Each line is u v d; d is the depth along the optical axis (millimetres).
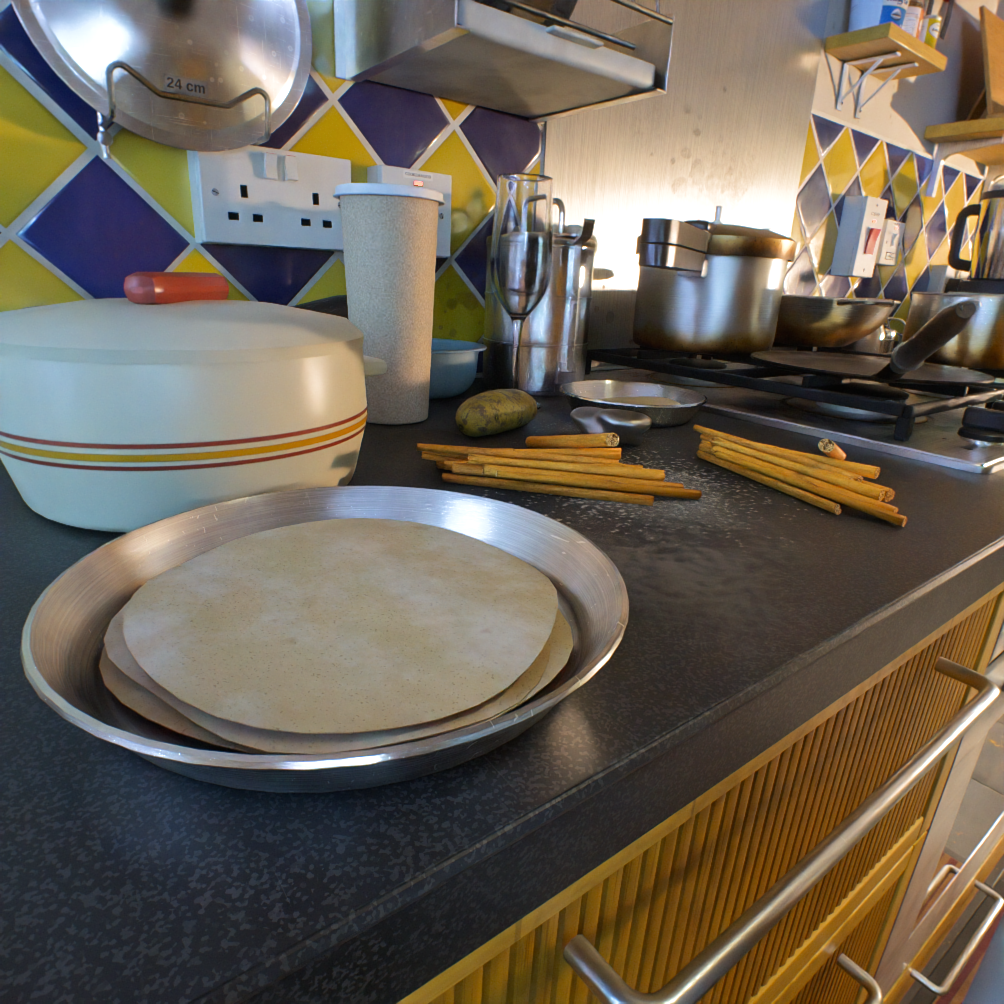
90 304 315
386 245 505
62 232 545
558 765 178
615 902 239
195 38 519
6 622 233
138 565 253
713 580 296
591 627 234
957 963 805
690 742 205
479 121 746
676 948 291
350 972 140
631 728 195
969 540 361
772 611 270
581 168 849
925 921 732
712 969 214
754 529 361
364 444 497
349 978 140
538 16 612
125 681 194
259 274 652
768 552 331
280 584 244
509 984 215
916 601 305
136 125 522
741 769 267
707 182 1001
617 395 713
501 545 305
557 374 723
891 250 1357
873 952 598
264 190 601
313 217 635
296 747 168
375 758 145
